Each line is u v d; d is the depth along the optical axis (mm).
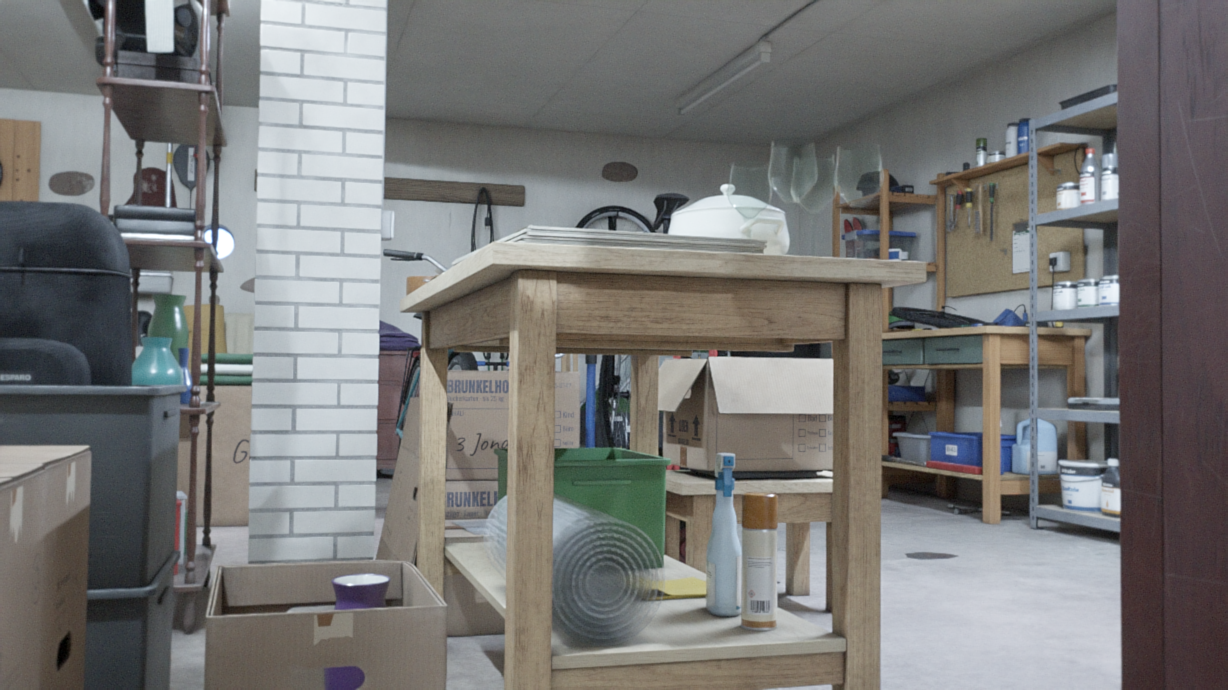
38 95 6782
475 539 2735
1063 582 3575
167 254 2886
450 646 2620
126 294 1896
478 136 7532
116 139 6897
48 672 1183
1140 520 366
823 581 3539
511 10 5185
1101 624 2952
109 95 2697
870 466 1699
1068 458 5216
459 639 2692
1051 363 5173
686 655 1610
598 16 5255
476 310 1953
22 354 1750
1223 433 334
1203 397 342
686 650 1610
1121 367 375
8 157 6664
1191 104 349
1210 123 342
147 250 2799
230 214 7068
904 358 5757
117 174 6891
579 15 5244
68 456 1276
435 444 2554
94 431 1682
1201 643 340
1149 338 364
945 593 3362
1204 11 345
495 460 3116
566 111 7125
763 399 2939
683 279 1638
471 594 2728
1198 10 347
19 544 1013
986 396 5079
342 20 3420
